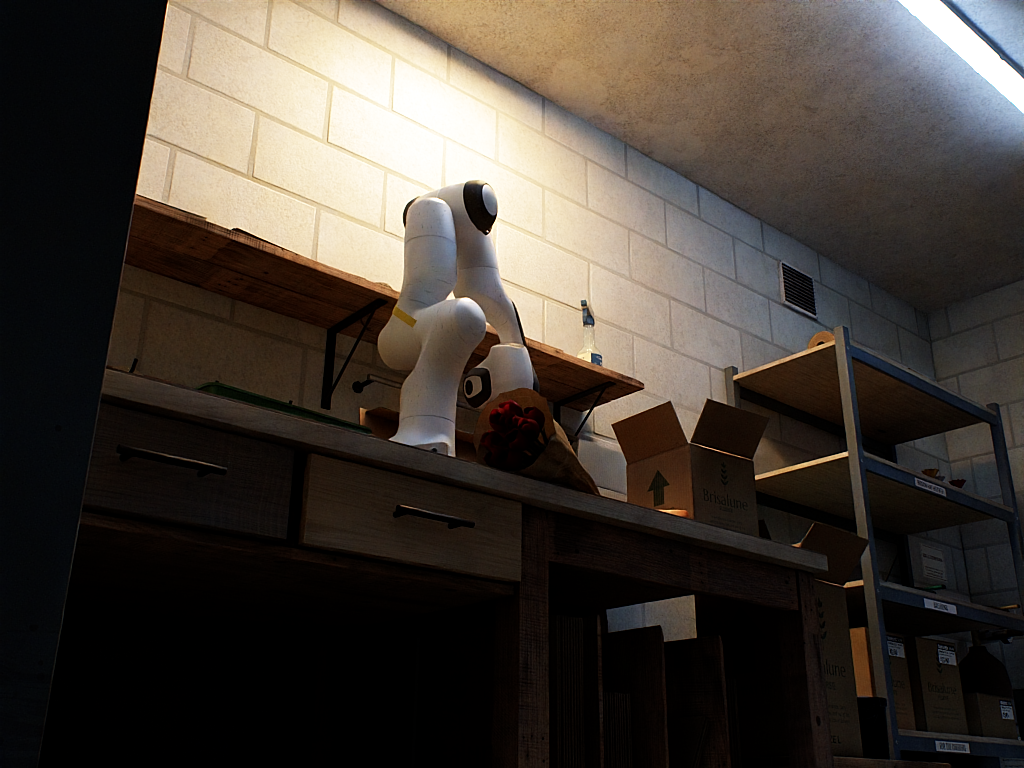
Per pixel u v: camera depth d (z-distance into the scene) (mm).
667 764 1985
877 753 2650
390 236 2816
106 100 776
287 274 2312
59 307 708
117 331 2220
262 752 2172
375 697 2386
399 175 2903
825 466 3288
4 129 717
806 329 4154
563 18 3088
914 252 4388
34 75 743
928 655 3279
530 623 1763
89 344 715
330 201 2710
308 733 2180
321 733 2182
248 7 2711
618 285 3421
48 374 690
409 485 1662
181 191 2421
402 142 2945
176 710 2078
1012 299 4620
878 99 3431
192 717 2095
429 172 2984
